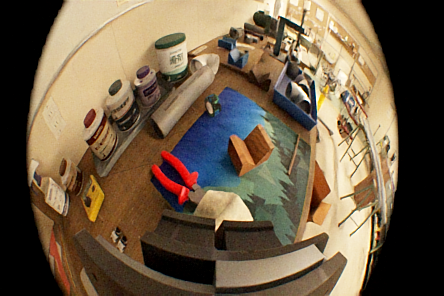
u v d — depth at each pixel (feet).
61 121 0.494
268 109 1.231
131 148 0.988
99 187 0.745
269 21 2.815
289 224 0.695
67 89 0.483
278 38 1.781
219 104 1.044
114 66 0.988
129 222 0.691
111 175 0.850
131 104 0.984
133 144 1.008
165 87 1.361
